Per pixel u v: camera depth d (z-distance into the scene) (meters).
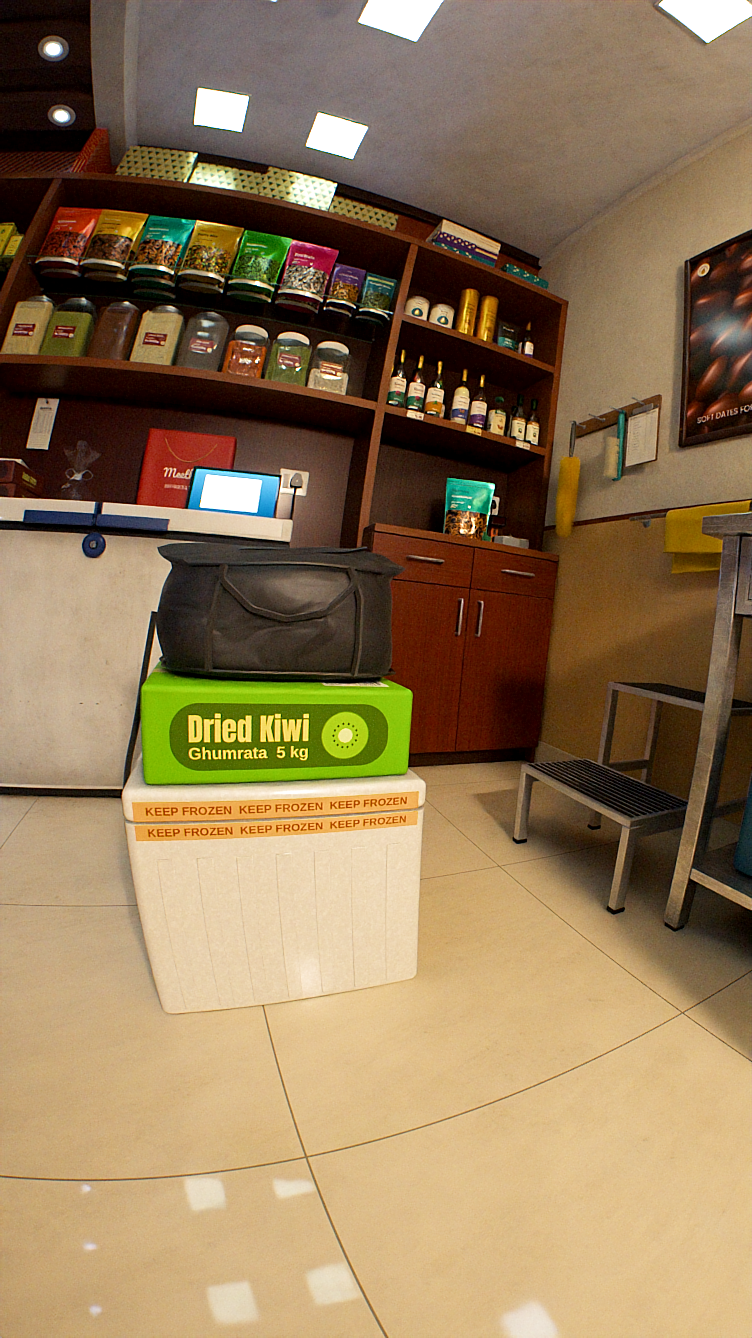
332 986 0.677
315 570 0.657
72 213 0.969
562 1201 0.375
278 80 0.992
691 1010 0.723
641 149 1.420
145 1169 0.293
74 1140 0.282
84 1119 0.316
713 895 1.135
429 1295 0.246
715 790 0.950
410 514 2.209
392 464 2.125
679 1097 0.535
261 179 1.458
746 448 1.359
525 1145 0.454
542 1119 0.497
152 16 0.491
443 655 1.883
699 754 0.951
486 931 0.931
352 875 0.677
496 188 1.757
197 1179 0.309
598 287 1.924
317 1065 0.533
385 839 0.701
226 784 0.589
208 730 0.567
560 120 1.310
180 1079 0.438
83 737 1.101
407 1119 0.474
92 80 0.616
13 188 0.765
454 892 1.068
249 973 0.605
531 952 0.876
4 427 1.206
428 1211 0.347
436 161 1.574
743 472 1.373
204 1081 0.449
